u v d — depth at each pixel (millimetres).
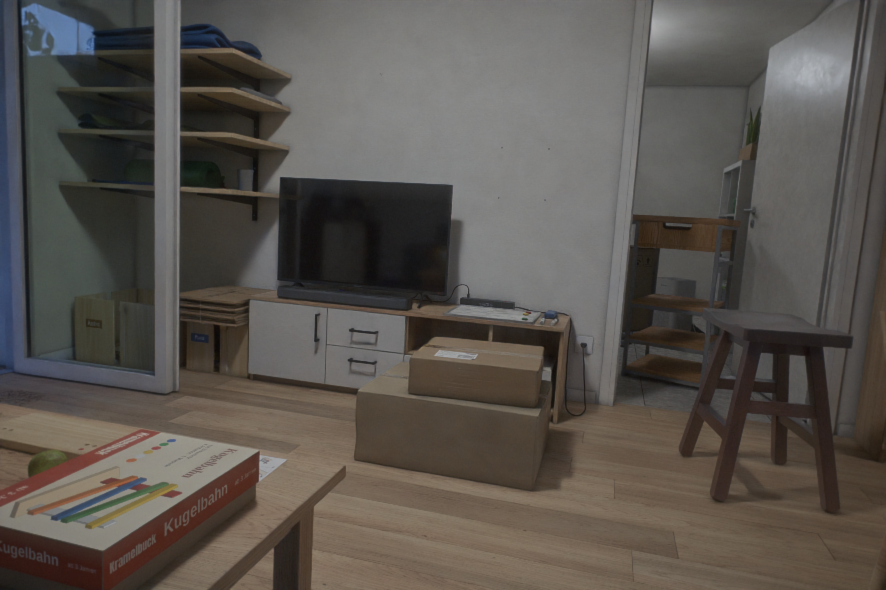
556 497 2049
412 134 3248
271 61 3422
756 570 1677
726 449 2078
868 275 2748
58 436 1219
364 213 3153
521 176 3117
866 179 2701
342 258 3213
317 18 3322
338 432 2523
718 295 4934
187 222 3682
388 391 2228
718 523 1934
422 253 3091
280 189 3267
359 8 3252
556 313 3003
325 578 1528
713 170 6628
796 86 3322
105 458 975
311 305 3029
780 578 1646
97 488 875
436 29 3154
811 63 3177
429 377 2187
